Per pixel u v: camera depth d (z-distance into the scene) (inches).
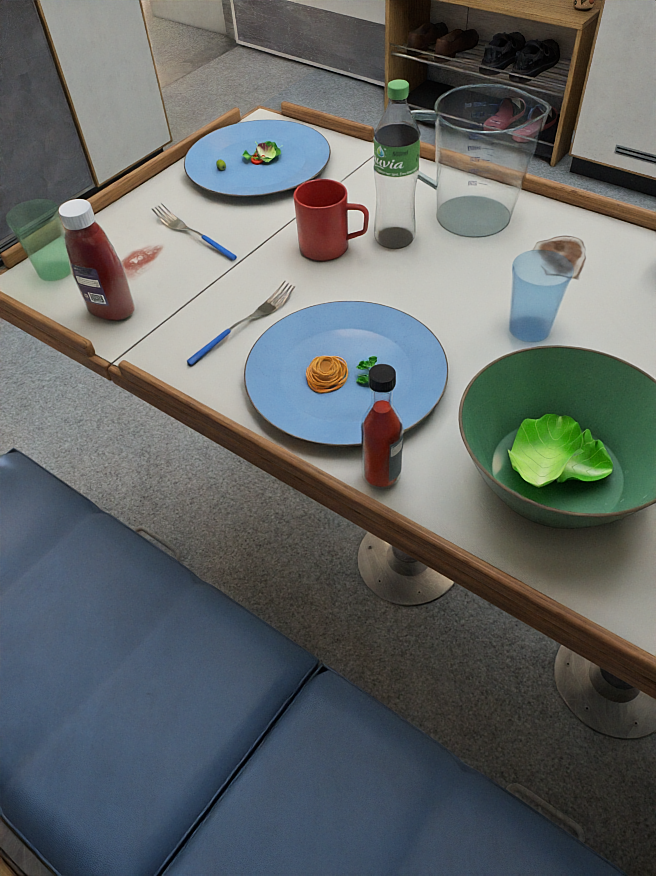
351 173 51.02
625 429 32.59
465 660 57.60
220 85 126.49
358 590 62.06
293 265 44.36
